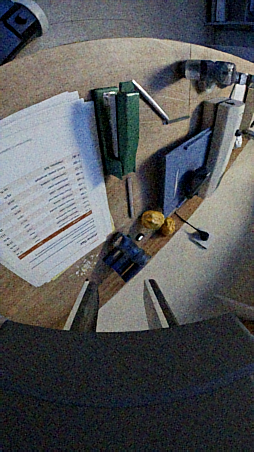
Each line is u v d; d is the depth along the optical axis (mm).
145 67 159
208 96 309
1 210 159
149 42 127
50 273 308
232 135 344
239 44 754
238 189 717
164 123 271
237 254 543
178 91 235
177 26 622
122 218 396
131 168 238
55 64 98
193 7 487
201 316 458
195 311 473
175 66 184
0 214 161
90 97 153
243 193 696
